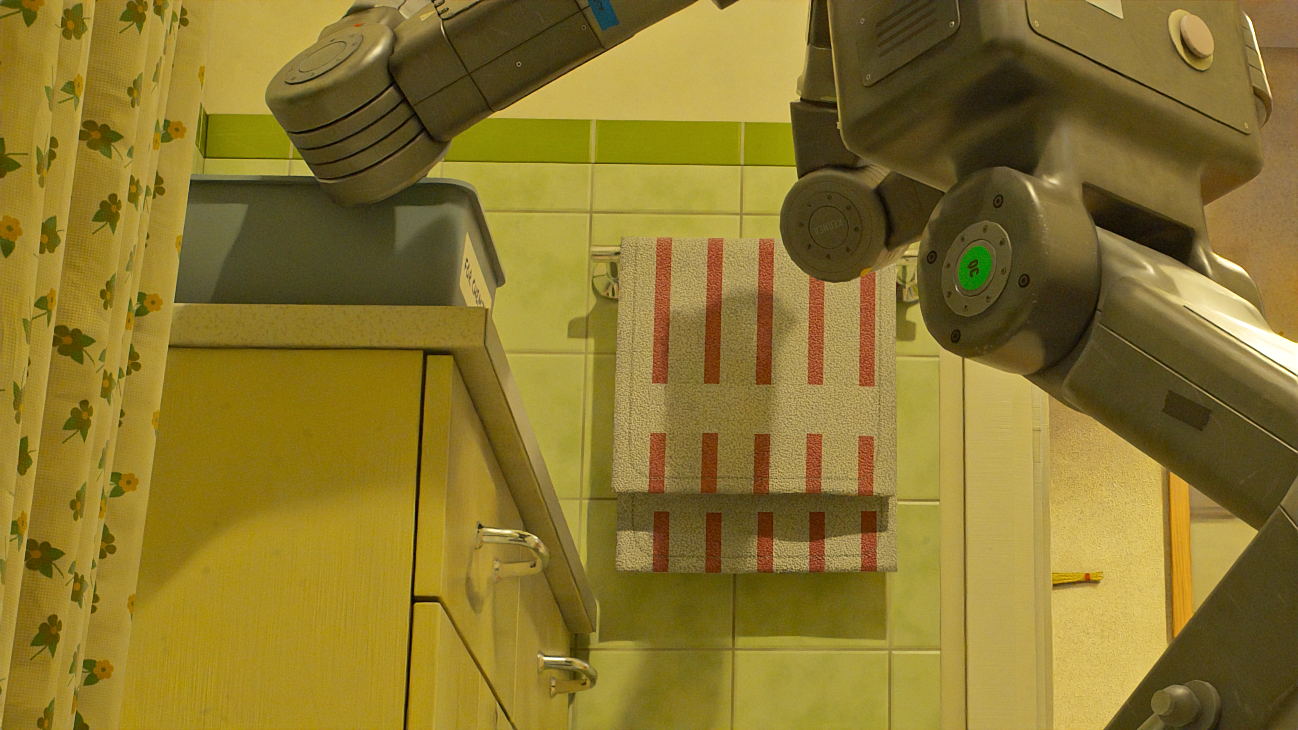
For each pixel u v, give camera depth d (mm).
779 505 2587
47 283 982
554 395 2655
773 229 2724
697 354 2588
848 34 1853
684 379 2580
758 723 2575
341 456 1780
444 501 1779
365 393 1794
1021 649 2607
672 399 2574
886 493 2565
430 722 1735
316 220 1834
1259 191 4897
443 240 1839
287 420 1785
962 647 2619
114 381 1078
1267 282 4846
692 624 2599
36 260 928
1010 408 2676
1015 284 1722
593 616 2539
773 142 2752
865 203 2186
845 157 2195
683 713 2573
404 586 1758
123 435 1186
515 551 2142
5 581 953
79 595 1047
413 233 1837
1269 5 4824
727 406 2575
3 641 949
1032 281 1713
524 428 2008
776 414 2575
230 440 1778
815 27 2176
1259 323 1793
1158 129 1859
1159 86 1860
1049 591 2686
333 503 1771
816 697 2587
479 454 1936
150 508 1760
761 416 2575
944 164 1860
